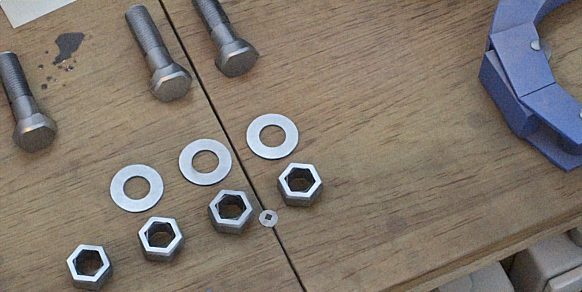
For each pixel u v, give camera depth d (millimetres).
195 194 764
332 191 768
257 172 773
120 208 758
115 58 811
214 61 797
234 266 742
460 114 797
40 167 771
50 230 750
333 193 767
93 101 795
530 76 770
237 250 747
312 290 735
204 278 737
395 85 806
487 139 789
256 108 795
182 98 798
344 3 837
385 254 748
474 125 793
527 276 900
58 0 833
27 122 758
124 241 748
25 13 827
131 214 757
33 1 832
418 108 798
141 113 791
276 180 770
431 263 746
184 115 791
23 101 772
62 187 764
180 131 786
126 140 782
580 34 830
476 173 776
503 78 773
